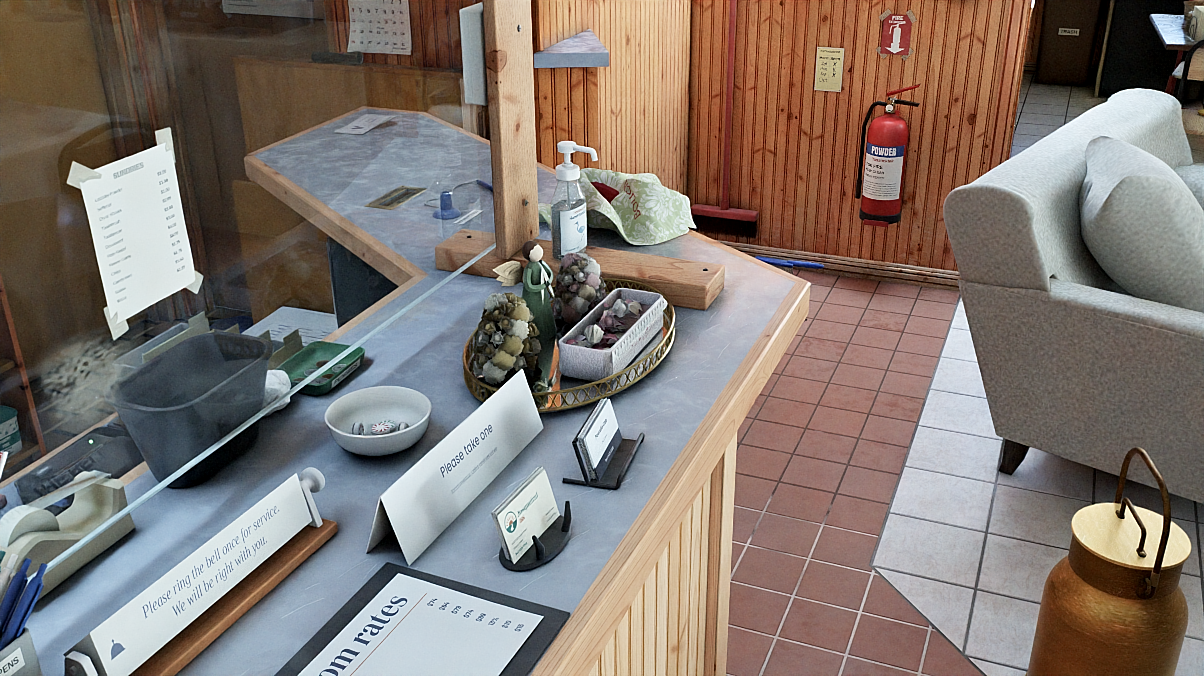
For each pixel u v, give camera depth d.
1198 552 2.852
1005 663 2.496
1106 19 7.377
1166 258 2.953
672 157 4.401
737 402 1.369
